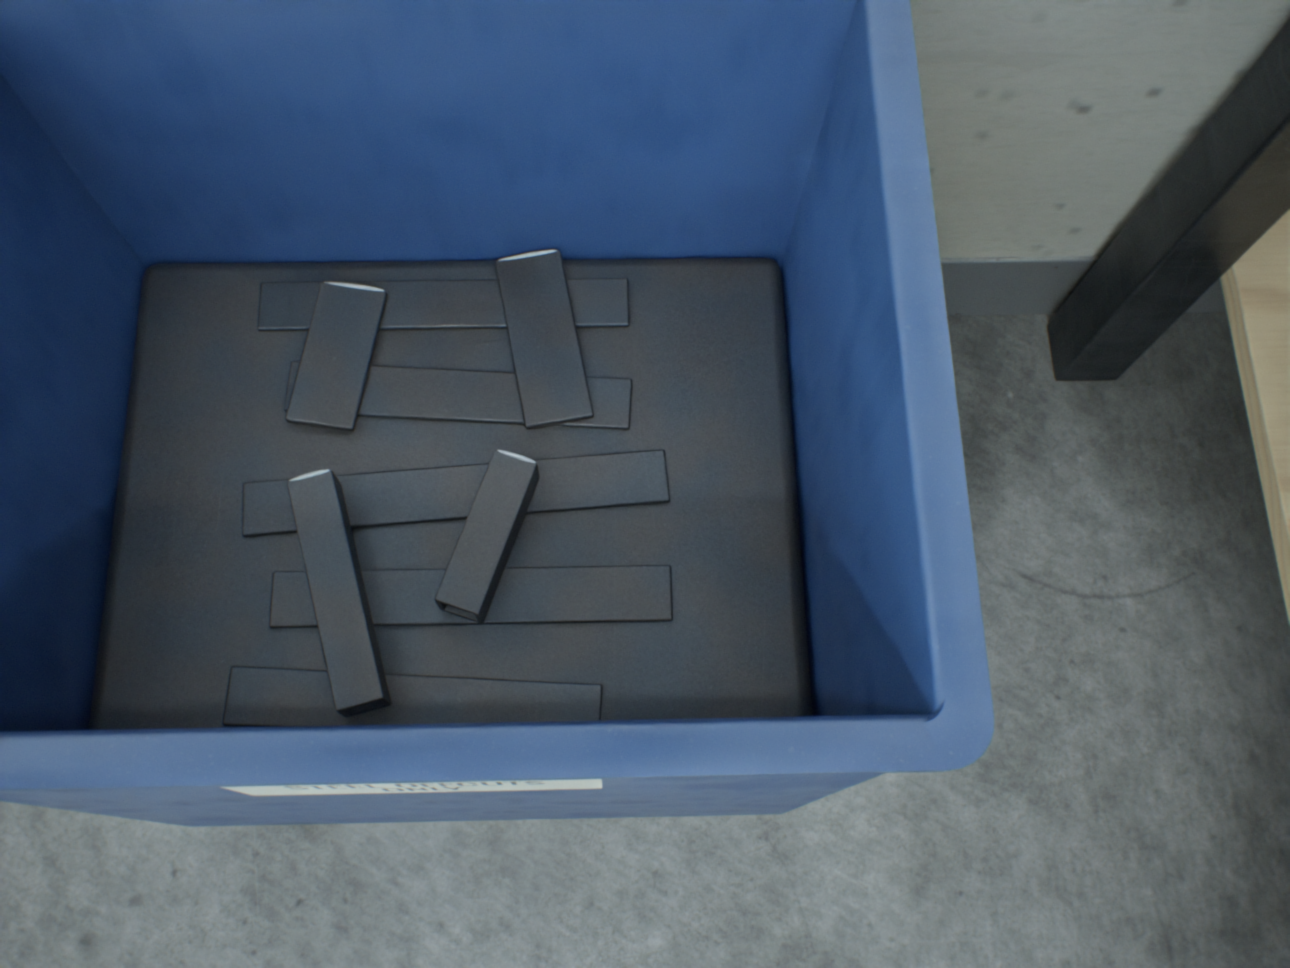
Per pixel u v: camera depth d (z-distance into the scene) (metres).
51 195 0.599
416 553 0.651
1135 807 0.812
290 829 0.796
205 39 0.530
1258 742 0.827
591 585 0.644
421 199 0.658
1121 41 0.631
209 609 0.639
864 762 0.404
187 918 0.777
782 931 0.782
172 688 0.626
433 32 0.529
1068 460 0.891
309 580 0.616
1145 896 0.794
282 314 0.691
